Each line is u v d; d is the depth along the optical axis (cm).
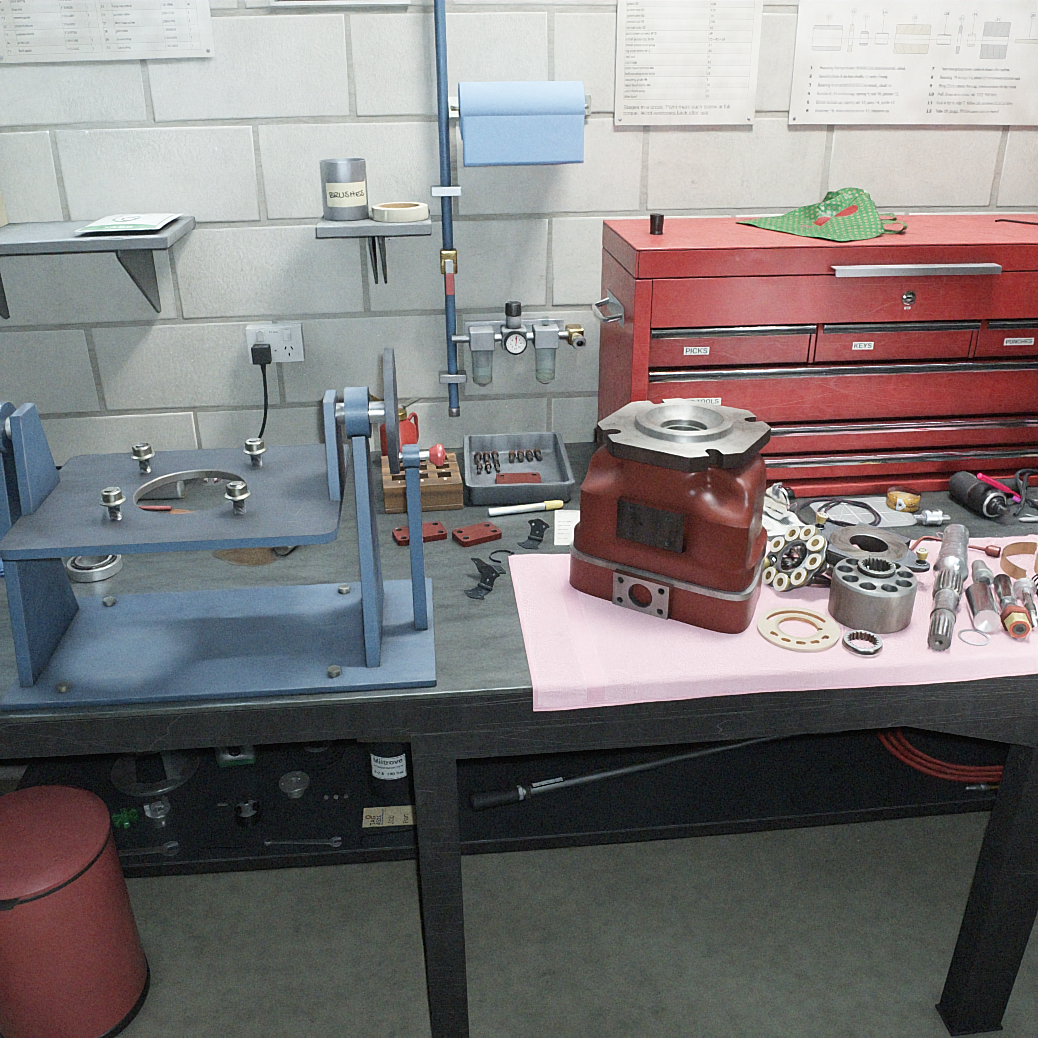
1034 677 149.3
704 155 206.4
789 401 191.0
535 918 214.5
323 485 140.4
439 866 154.3
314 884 223.8
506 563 172.9
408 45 191.9
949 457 196.9
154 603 158.7
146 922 213.5
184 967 202.7
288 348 211.7
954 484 193.6
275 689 137.1
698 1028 189.1
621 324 188.3
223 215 201.9
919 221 200.7
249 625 152.4
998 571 168.0
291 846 206.4
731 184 209.5
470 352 219.7
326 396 135.2
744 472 146.6
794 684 142.7
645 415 154.7
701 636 150.1
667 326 179.2
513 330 211.6
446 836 151.8
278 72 191.6
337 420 135.4
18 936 168.6
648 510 150.3
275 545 126.0
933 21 198.5
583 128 189.9
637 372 182.4
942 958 202.8
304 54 190.7
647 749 234.7
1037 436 199.7
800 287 178.4
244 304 210.2
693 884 222.9
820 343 186.6
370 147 199.3
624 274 184.0
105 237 178.7
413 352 218.3
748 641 148.8
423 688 139.0
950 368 188.6
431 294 213.2
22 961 171.2
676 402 160.2
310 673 140.4
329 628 151.5
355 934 210.7
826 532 170.9
